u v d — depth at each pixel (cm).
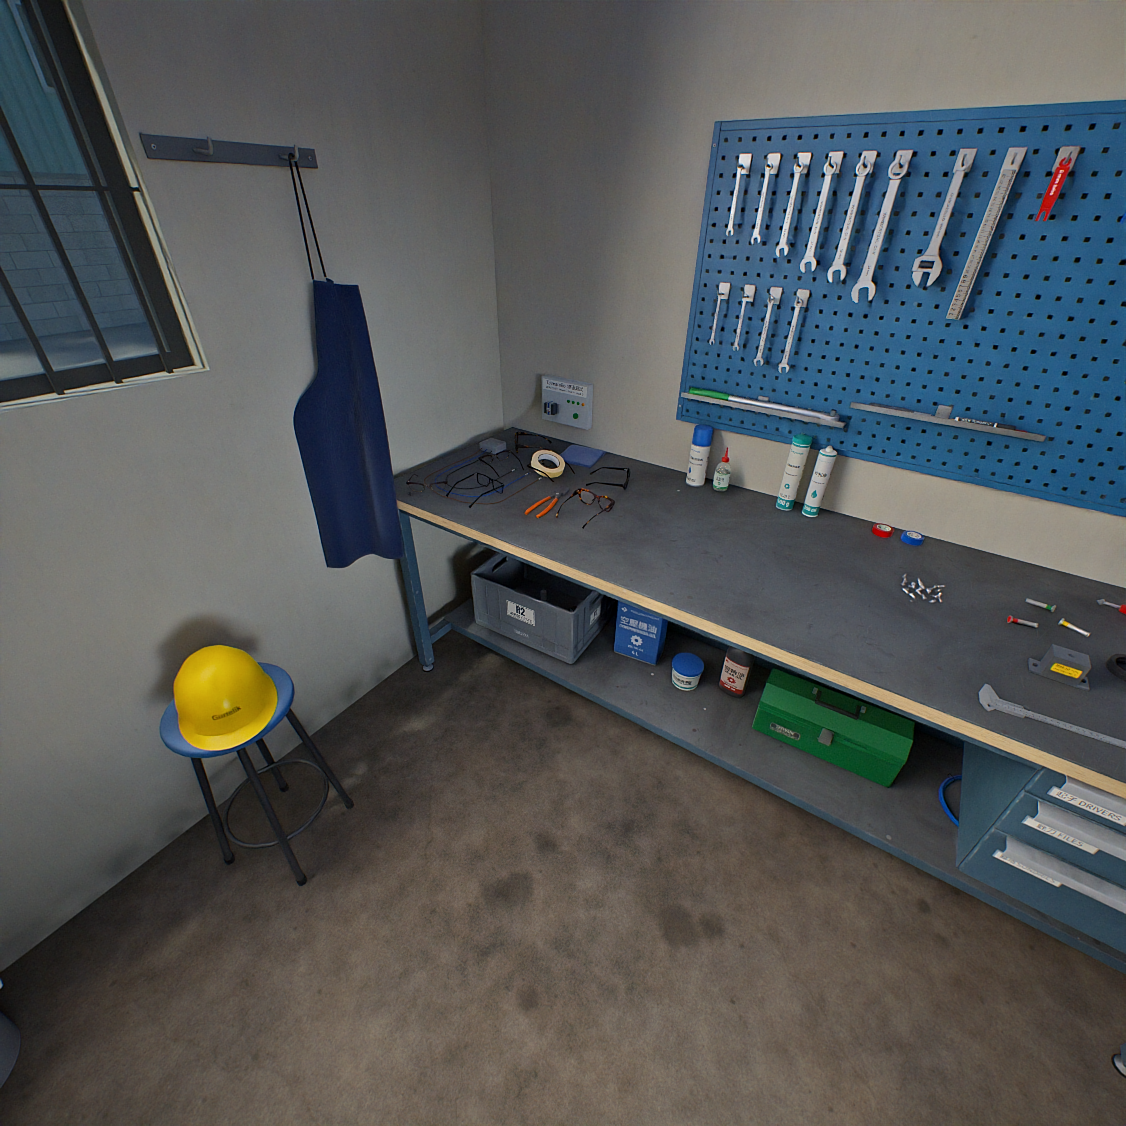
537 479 189.0
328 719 205.1
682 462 195.0
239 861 162.0
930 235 128.3
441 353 192.9
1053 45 106.8
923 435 147.9
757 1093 121.6
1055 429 131.9
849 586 138.8
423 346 185.3
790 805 180.0
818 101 129.9
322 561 179.4
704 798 181.6
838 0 120.3
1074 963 143.5
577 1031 130.1
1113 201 110.4
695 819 175.4
